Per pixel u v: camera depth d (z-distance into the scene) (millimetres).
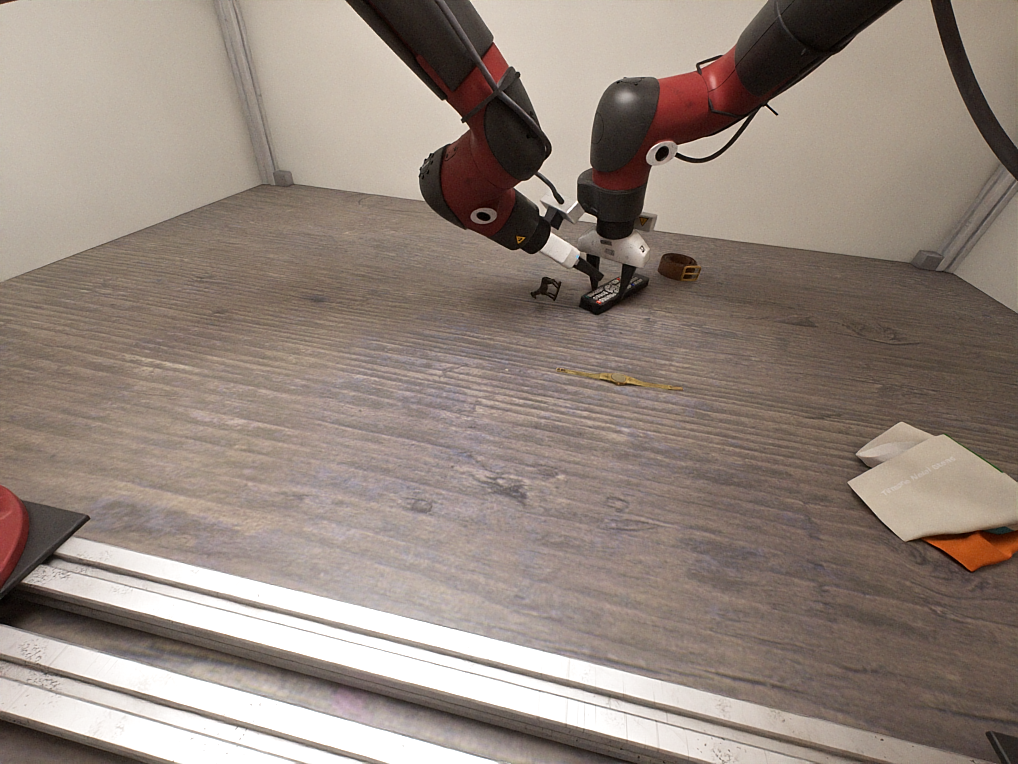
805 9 403
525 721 278
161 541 386
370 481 453
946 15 241
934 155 965
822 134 980
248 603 316
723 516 448
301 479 449
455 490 451
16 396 517
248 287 769
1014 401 647
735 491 475
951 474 443
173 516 406
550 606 363
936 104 913
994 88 882
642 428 545
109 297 710
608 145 575
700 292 880
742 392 620
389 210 1162
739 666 337
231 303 721
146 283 756
